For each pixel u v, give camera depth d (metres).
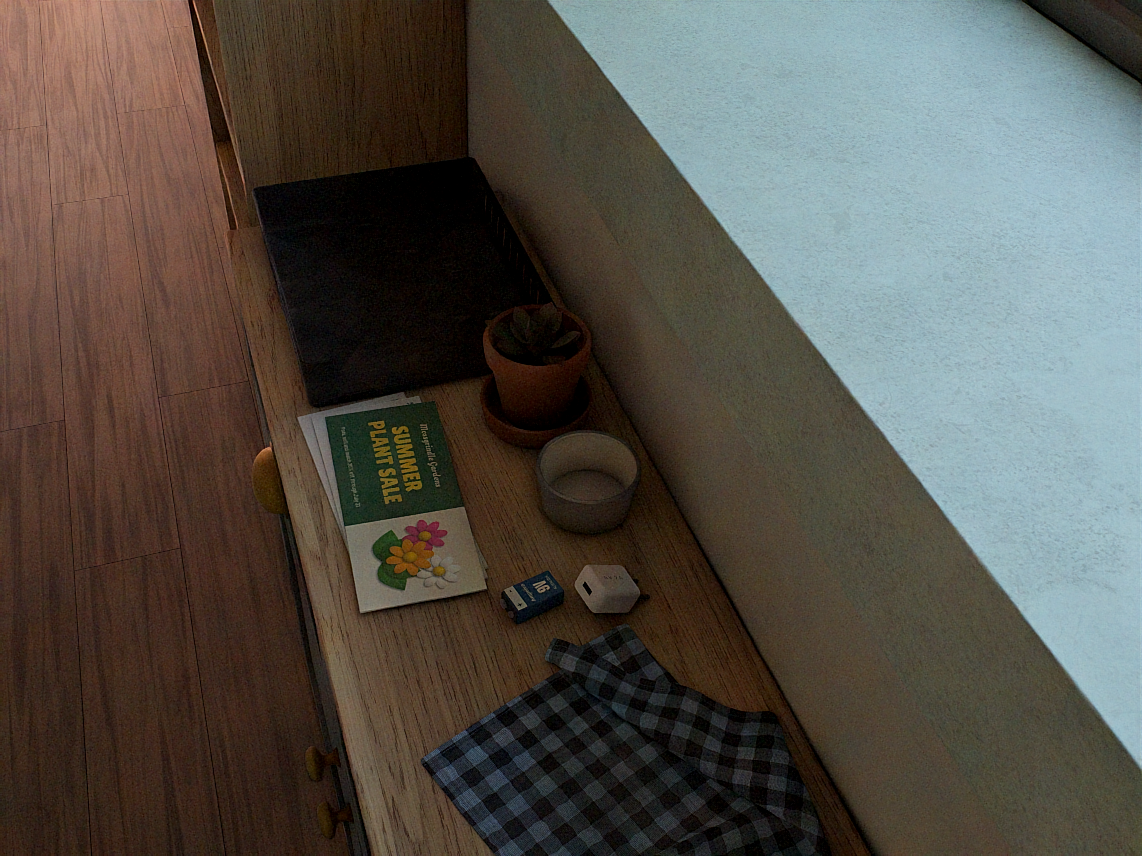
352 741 0.896
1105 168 0.914
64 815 1.773
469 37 1.476
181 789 1.810
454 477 1.093
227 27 1.380
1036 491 0.656
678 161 0.899
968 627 0.639
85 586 2.087
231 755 1.856
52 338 2.576
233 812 1.786
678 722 0.902
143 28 3.674
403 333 1.248
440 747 0.893
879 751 0.810
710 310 0.883
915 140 0.935
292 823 1.777
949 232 0.841
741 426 0.872
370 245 1.362
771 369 0.805
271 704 1.926
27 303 2.661
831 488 0.757
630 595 0.976
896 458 0.675
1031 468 0.669
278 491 1.225
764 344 0.808
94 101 3.333
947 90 0.998
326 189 1.367
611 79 0.991
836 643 0.840
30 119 3.249
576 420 1.126
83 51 3.549
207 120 3.279
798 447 0.790
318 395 1.151
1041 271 0.810
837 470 0.744
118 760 1.842
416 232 1.384
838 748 0.871
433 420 1.148
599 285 1.184
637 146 0.957
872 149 0.922
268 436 1.353
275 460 1.237
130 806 1.787
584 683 0.930
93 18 3.712
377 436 1.129
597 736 0.906
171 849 1.740
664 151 0.909
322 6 1.401
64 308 2.653
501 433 1.130
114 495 2.247
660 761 0.892
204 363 2.534
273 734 1.885
